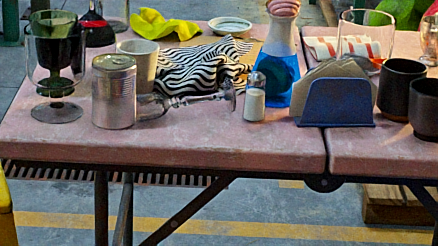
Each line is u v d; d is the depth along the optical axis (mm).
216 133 1532
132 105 1527
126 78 1495
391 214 2680
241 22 2017
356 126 1579
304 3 4673
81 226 2607
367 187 2690
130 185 2162
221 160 1496
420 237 2638
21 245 2502
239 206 2753
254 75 1547
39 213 2661
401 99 1578
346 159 1493
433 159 1493
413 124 1533
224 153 1491
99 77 1491
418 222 2690
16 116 1556
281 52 1614
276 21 1597
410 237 2636
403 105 1582
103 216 1606
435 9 2756
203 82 1651
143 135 1511
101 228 1615
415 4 4122
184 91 1635
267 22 4364
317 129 1566
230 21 2025
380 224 2695
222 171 1532
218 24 2014
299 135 1540
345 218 2717
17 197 2739
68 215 2658
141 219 2657
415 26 3331
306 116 1563
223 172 1533
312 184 1531
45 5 4240
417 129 1532
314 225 2672
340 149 1498
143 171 1534
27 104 1603
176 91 1635
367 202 2665
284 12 1576
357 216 2731
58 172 2912
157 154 1493
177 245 2540
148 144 1490
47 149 1492
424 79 1561
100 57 1531
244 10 4519
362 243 2594
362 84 1548
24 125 1525
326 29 2055
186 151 1490
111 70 1481
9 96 3422
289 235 2615
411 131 1576
